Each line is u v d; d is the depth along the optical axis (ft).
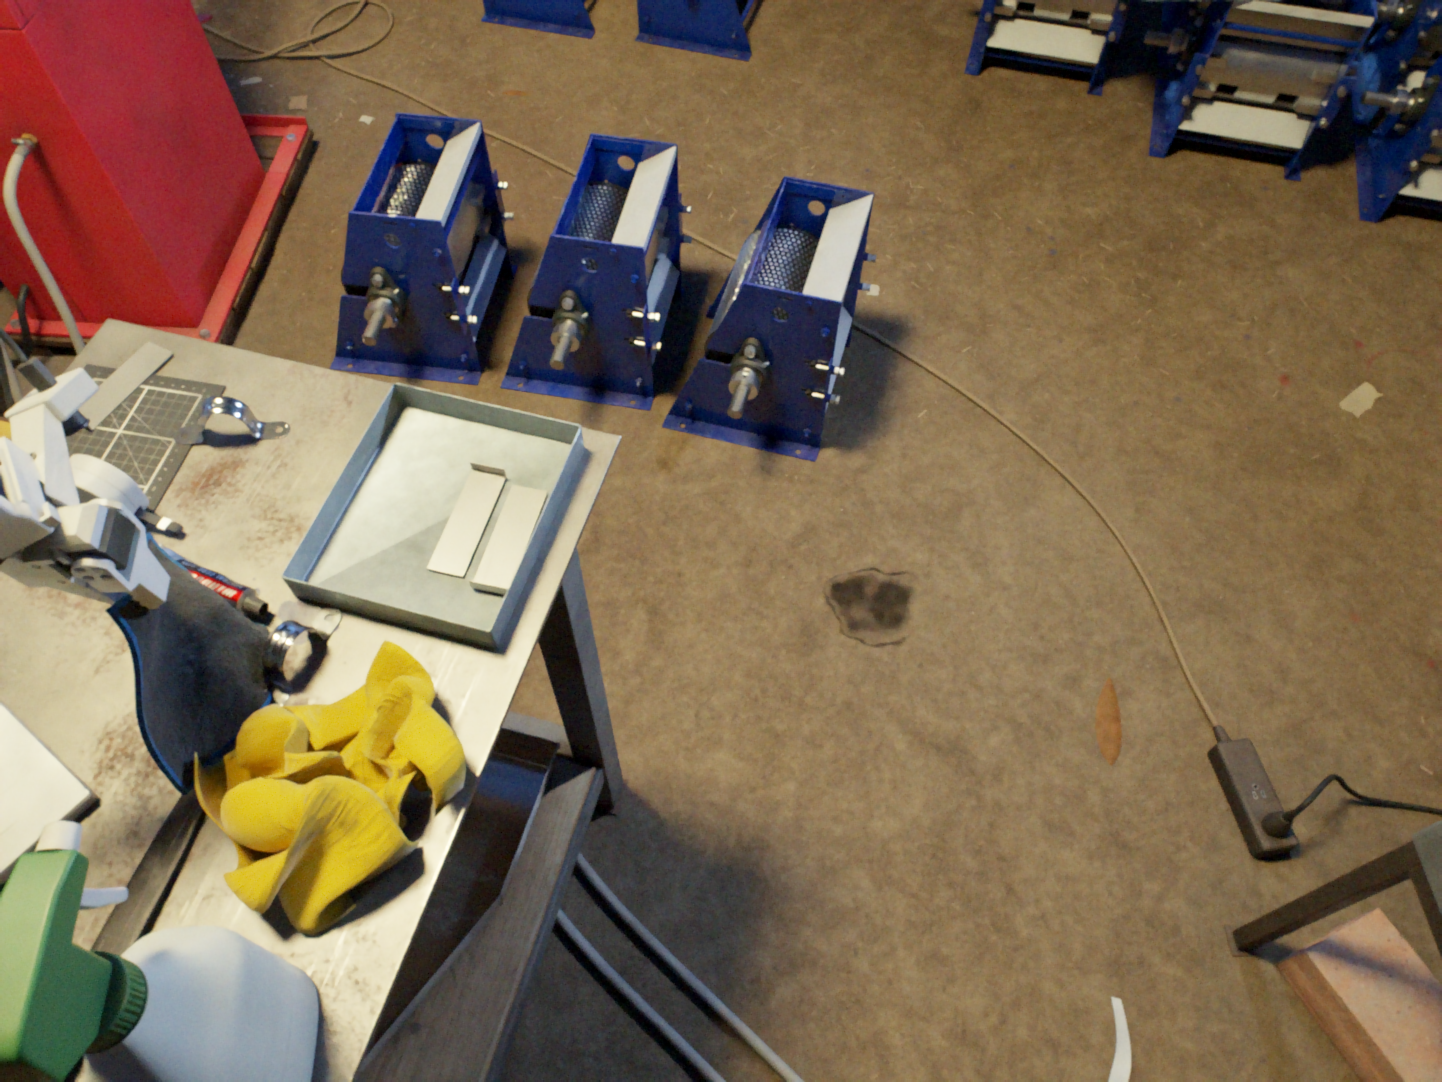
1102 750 5.185
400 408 2.971
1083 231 7.202
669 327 6.720
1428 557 5.794
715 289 6.903
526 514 2.767
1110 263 7.034
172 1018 1.622
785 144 7.702
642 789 5.081
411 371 6.500
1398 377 6.494
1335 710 5.306
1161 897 4.811
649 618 5.585
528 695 5.346
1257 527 5.899
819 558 5.787
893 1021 4.529
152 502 2.797
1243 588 5.687
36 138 5.305
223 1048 1.699
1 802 2.323
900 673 5.413
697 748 5.194
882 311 6.797
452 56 8.278
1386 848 4.933
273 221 7.054
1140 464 6.135
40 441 1.931
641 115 7.883
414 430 2.932
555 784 4.418
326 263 7.030
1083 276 6.968
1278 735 5.234
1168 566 5.761
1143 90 8.046
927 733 5.237
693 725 5.259
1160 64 8.201
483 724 2.466
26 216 5.754
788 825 4.987
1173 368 6.534
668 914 4.767
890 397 6.408
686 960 4.662
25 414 1.956
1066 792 5.075
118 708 2.488
